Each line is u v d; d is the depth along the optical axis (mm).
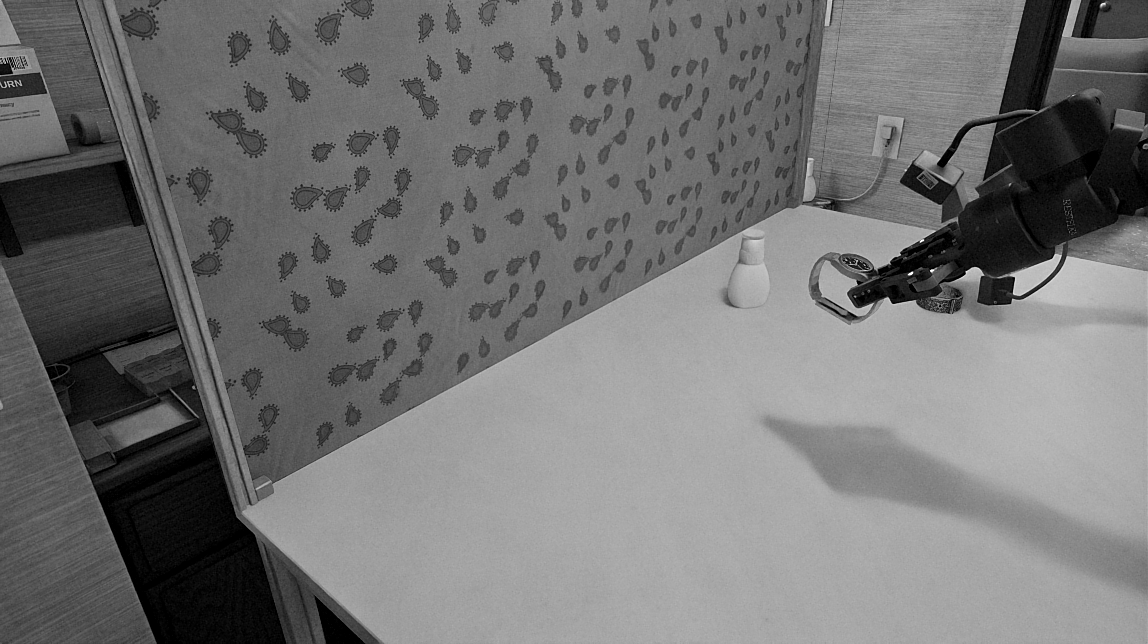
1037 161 606
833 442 866
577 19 984
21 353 510
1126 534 722
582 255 1137
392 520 770
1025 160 614
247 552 1173
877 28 1973
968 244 653
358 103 777
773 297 1226
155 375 1229
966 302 1186
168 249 656
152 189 633
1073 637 619
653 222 1259
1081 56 3757
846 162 2157
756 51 1353
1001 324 1116
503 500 792
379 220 838
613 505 780
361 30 756
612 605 661
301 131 738
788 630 632
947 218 676
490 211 964
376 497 803
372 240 839
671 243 1321
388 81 796
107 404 1153
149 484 1036
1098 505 760
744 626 637
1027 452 840
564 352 1080
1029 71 1760
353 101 772
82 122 1133
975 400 936
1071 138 593
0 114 1037
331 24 731
